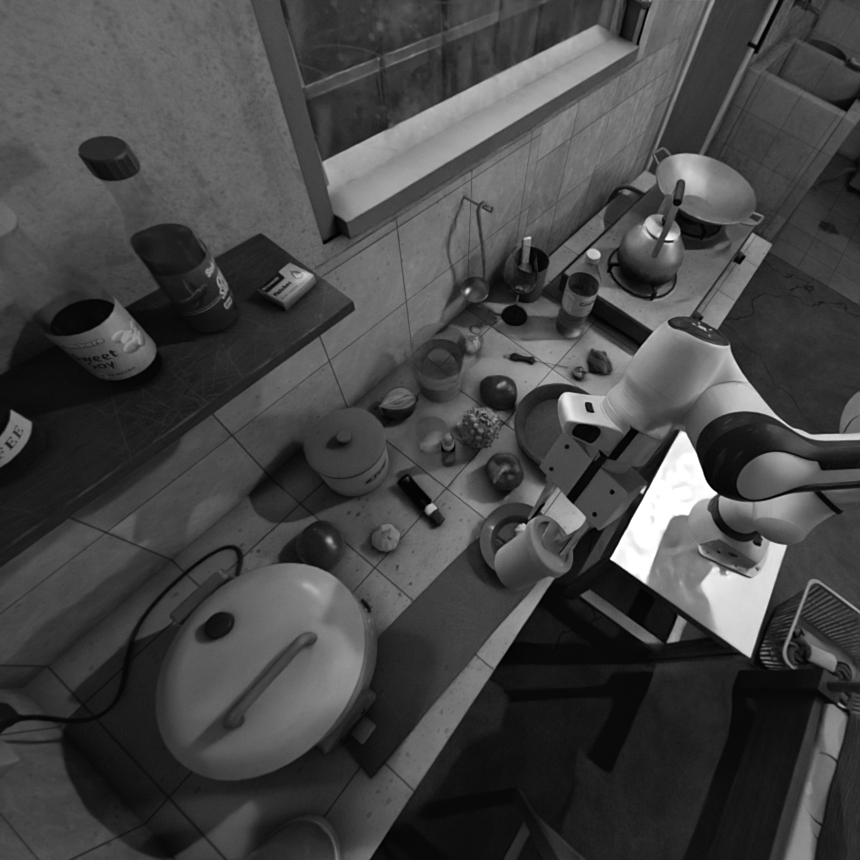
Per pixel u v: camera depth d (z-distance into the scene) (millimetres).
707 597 1175
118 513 696
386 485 1004
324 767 757
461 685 846
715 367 522
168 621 817
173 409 485
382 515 971
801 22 2933
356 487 933
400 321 1041
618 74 1242
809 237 3097
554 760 1453
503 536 987
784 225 3115
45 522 417
